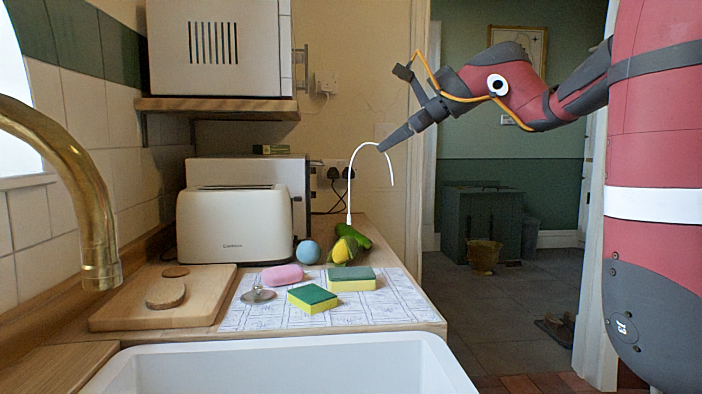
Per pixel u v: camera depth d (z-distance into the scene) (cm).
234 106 101.1
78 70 75.1
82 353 56.8
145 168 105.9
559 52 402.5
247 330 63.4
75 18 75.2
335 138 158.6
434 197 408.4
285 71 104.5
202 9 100.1
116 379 53.3
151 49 100.2
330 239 119.8
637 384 191.4
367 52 154.9
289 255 96.7
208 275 82.8
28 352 58.5
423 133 160.8
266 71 104.0
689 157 33.1
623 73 36.9
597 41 405.0
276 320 66.8
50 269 66.4
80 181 27.3
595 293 187.6
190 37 100.8
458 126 402.9
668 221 34.0
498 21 391.2
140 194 102.5
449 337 237.6
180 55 101.2
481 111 403.1
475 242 360.7
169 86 102.0
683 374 35.1
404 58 156.8
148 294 69.3
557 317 264.1
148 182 107.8
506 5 389.6
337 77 151.6
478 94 77.8
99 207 28.0
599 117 183.2
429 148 401.5
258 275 88.5
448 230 391.7
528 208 424.6
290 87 105.3
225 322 66.1
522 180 419.1
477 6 386.8
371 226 137.6
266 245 93.6
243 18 101.5
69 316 66.5
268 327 64.4
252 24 101.9
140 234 102.1
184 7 99.6
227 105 100.9
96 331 62.6
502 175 415.9
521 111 75.5
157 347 60.1
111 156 87.4
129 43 96.8
